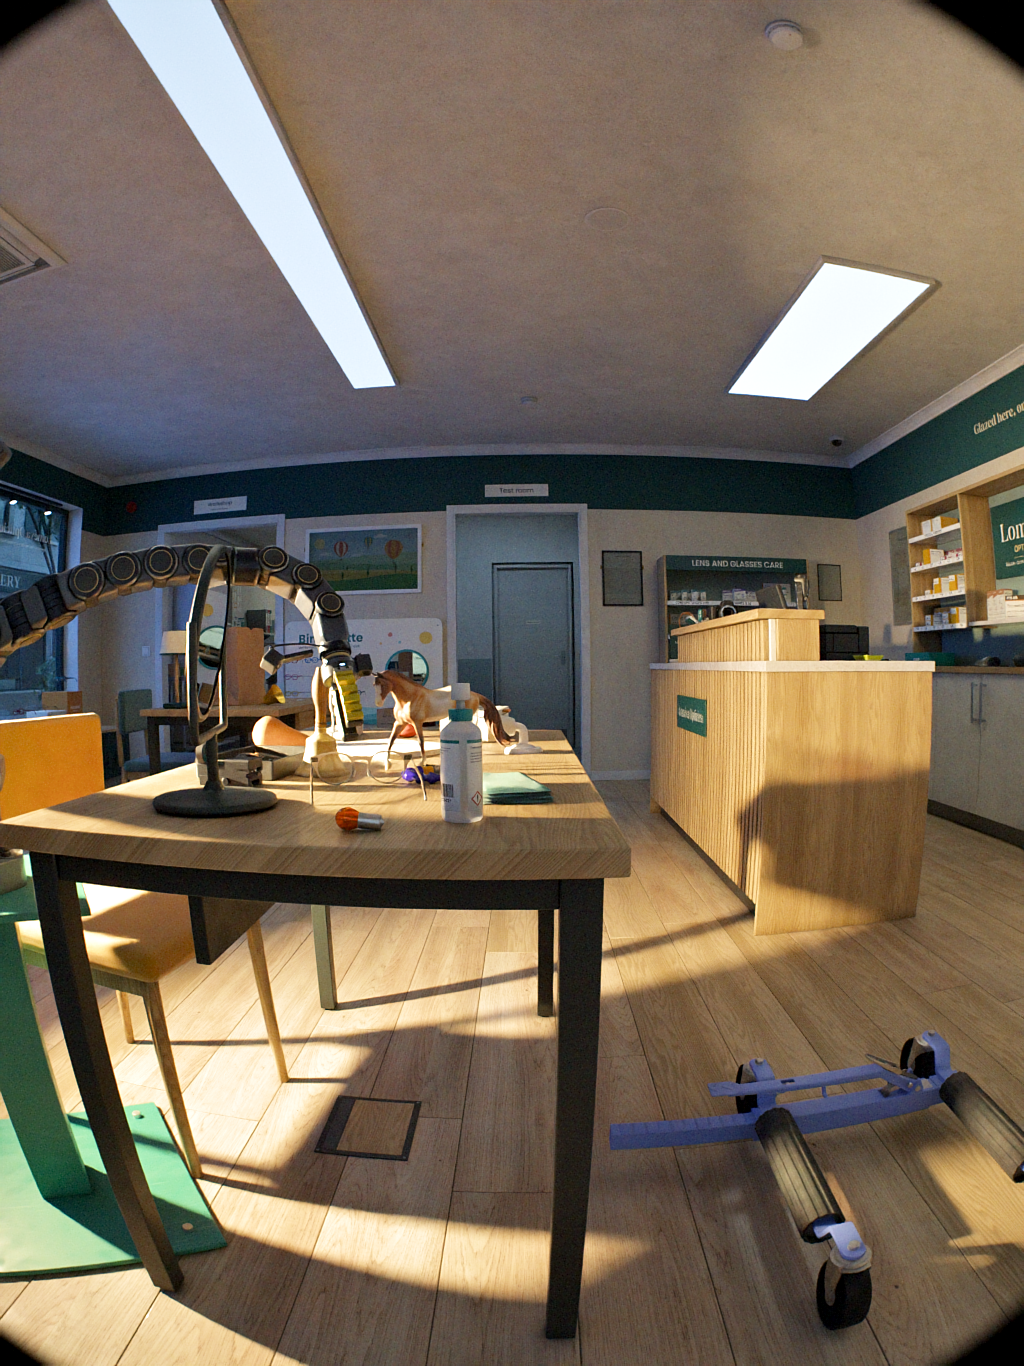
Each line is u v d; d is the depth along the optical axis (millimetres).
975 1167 880
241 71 1408
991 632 3719
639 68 1517
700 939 2287
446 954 2236
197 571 966
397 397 4564
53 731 1286
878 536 5273
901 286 2599
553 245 2680
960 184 1749
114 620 5917
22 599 851
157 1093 1280
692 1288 762
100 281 2552
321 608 1018
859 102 1476
